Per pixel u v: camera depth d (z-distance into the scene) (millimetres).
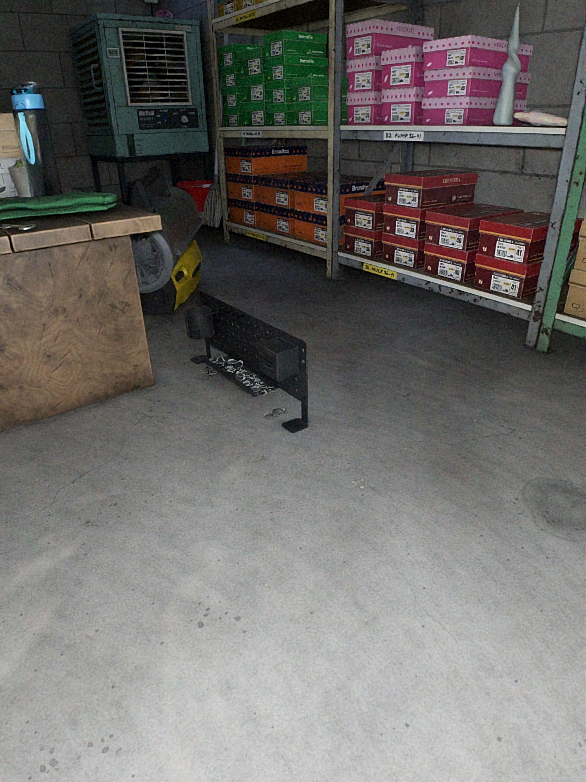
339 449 994
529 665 587
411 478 910
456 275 1578
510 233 1381
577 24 1396
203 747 514
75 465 959
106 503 861
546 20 1460
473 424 1065
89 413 1132
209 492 885
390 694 562
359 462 955
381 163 2165
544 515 816
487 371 1286
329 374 1285
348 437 1031
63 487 900
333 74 1706
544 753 499
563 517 810
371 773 490
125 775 489
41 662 600
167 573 725
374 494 873
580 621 637
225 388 1228
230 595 690
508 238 1395
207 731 529
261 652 613
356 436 1033
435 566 728
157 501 865
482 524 802
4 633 635
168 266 1570
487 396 1171
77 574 723
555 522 800
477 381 1238
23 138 1070
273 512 837
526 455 963
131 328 1160
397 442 1012
